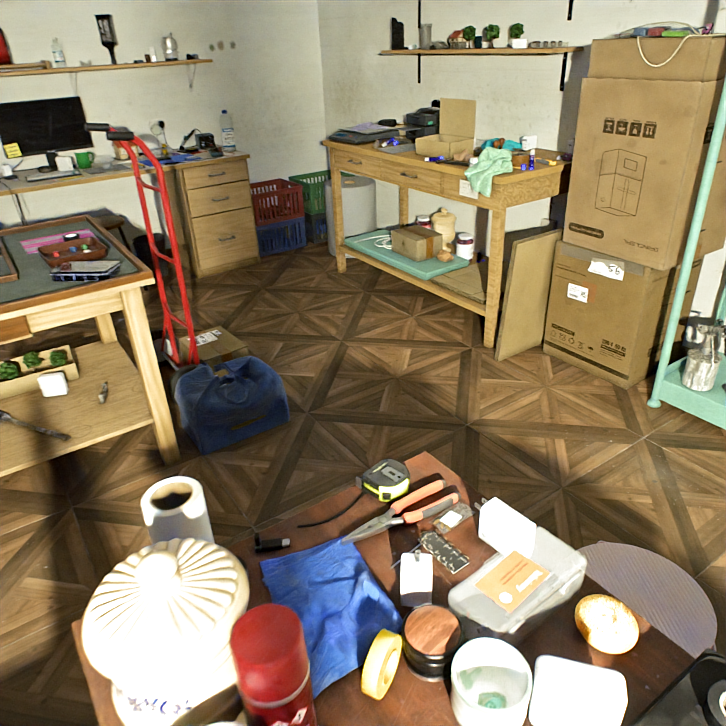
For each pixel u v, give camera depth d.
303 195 4.486
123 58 3.764
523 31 2.873
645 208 2.235
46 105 3.513
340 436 2.369
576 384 2.635
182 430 2.452
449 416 2.459
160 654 0.497
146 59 3.768
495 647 0.663
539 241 2.579
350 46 4.152
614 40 2.155
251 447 2.330
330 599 0.795
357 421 2.455
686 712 0.602
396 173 3.162
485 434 2.339
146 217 2.565
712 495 1.988
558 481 2.081
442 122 3.088
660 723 0.594
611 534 1.856
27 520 2.022
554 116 2.958
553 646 0.730
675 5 2.345
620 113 2.205
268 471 2.197
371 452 2.270
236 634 0.516
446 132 3.089
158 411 2.139
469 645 0.658
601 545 1.385
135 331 1.976
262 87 4.331
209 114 4.193
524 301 2.725
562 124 2.934
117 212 4.096
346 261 4.189
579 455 2.201
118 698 0.556
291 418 2.495
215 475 2.191
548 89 2.939
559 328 2.771
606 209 2.374
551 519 1.923
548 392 2.587
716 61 1.946
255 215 4.195
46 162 3.743
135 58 3.801
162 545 0.597
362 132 3.448
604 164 2.321
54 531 1.971
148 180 4.131
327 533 0.912
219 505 2.047
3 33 3.381
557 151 2.981
